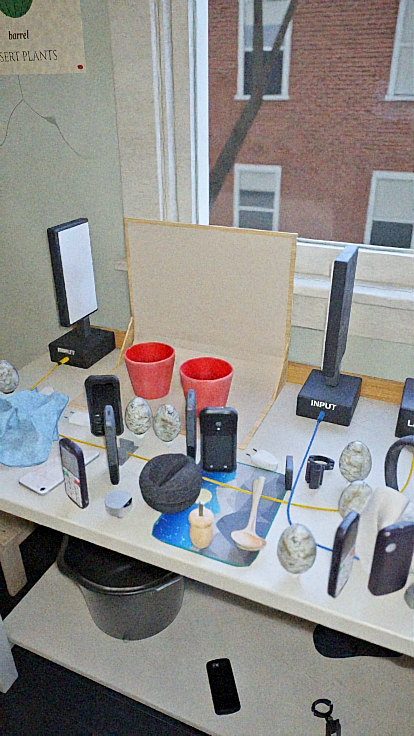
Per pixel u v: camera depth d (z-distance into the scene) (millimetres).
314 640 1236
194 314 1214
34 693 1308
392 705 1135
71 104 1247
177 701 1145
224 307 1175
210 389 1011
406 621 658
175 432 954
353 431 1027
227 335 1203
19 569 1559
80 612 1342
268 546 768
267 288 1113
